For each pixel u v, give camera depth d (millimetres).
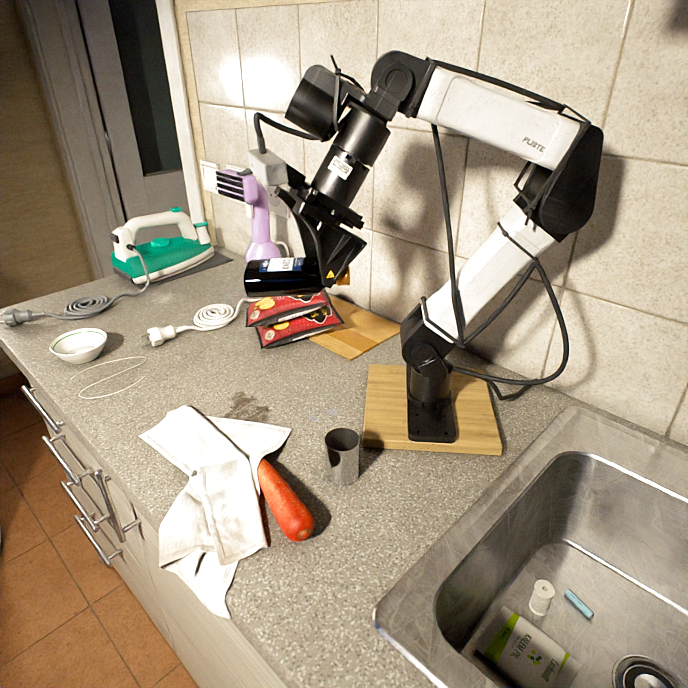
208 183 1390
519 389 876
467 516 639
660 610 712
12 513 1776
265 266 672
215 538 611
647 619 701
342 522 637
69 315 1110
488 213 842
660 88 617
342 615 534
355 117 594
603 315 770
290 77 1044
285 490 633
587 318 790
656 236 680
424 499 668
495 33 729
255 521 627
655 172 654
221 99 1233
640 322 736
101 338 991
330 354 977
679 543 685
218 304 1135
